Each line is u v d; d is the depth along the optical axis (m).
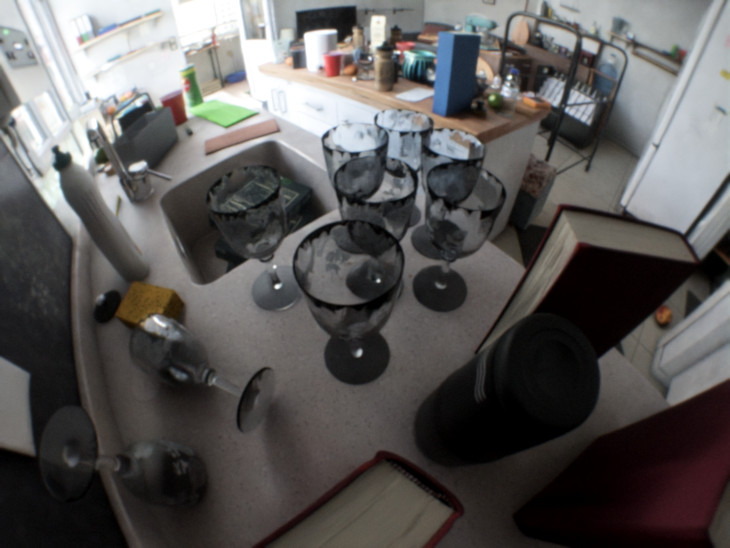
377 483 0.084
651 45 1.680
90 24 1.358
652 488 0.094
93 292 0.405
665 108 1.260
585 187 2.090
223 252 0.553
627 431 0.197
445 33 0.653
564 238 0.162
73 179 0.254
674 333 1.042
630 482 0.119
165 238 0.475
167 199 0.578
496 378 0.138
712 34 0.596
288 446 0.280
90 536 0.125
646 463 0.122
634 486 0.111
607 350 0.251
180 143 0.725
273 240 0.300
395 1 3.419
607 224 0.157
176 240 0.520
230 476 0.255
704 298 1.339
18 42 0.251
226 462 0.265
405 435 0.287
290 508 0.238
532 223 1.782
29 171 0.488
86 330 0.325
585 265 0.152
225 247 0.550
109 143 0.431
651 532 0.068
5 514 0.070
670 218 1.477
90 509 0.148
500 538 0.206
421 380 0.324
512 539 0.203
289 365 0.337
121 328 0.362
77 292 0.346
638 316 0.192
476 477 0.252
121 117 0.703
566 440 0.262
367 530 0.074
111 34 1.582
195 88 0.875
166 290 0.361
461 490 0.245
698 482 0.065
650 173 1.476
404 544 0.070
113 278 0.423
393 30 1.351
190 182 0.602
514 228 1.750
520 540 0.200
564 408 0.121
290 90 1.496
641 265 0.143
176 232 0.592
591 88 2.165
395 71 1.052
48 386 0.196
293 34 2.885
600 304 0.182
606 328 0.210
